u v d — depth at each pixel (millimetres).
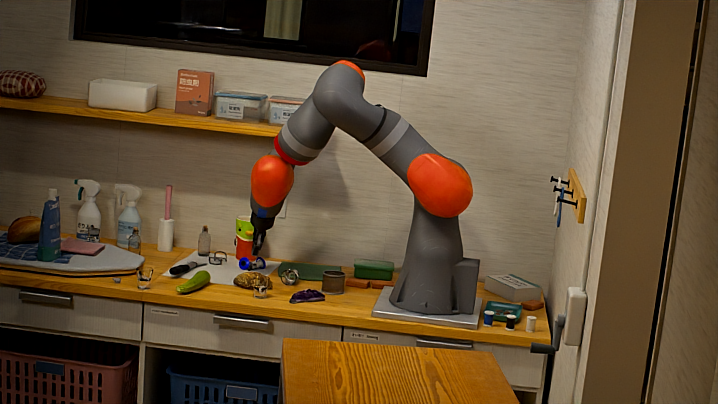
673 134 2832
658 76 2806
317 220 4313
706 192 1786
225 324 3754
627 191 2855
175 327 3782
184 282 3892
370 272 4205
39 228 3959
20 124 4226
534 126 4264
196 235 4315
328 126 3795
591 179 3370
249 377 4246
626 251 2882
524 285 4200
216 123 4031
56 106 4008
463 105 4245
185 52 4191
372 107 3708
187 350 3814
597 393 2948
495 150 4277
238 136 4251
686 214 1923
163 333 3785
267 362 4240
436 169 3741
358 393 2717
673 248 1994
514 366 3825
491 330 3805
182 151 4257
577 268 3469
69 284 3727
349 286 4095
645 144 2835
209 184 4281
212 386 3895
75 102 4122
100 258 3910
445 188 3737
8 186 4268
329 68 3714
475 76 4227
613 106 3051
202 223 4307
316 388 2713
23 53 4179
